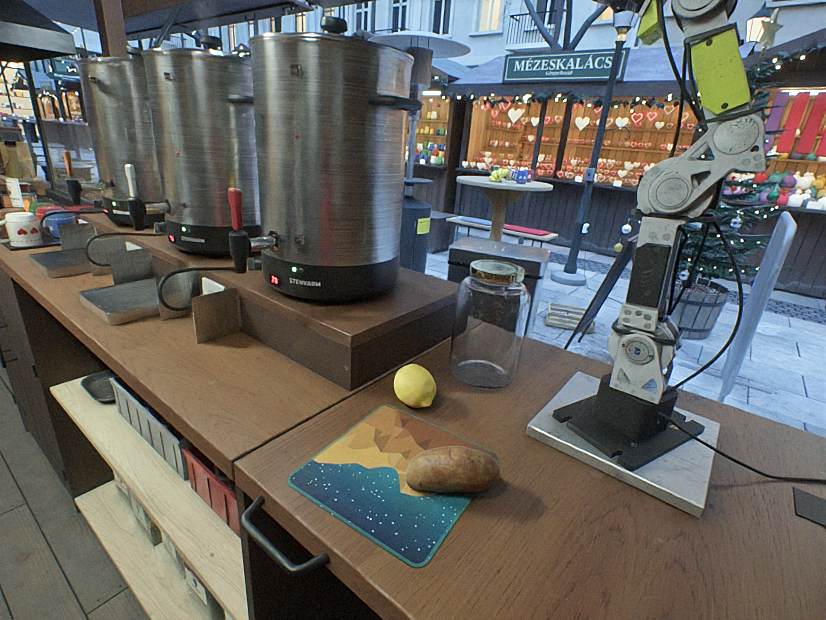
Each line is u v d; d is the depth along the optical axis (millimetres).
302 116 621
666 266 511
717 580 415
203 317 778
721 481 545
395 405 649
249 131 886
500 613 371
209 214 905
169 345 772
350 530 438
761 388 2729
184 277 875
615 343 573
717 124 443
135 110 1052
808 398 2669
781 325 3888
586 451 554
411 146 3557
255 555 601
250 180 919
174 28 3264
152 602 1191
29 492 1589
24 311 1239
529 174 3138
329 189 658
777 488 541
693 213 482
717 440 625
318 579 747
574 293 4325
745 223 3233
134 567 1280
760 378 2877
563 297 4180
